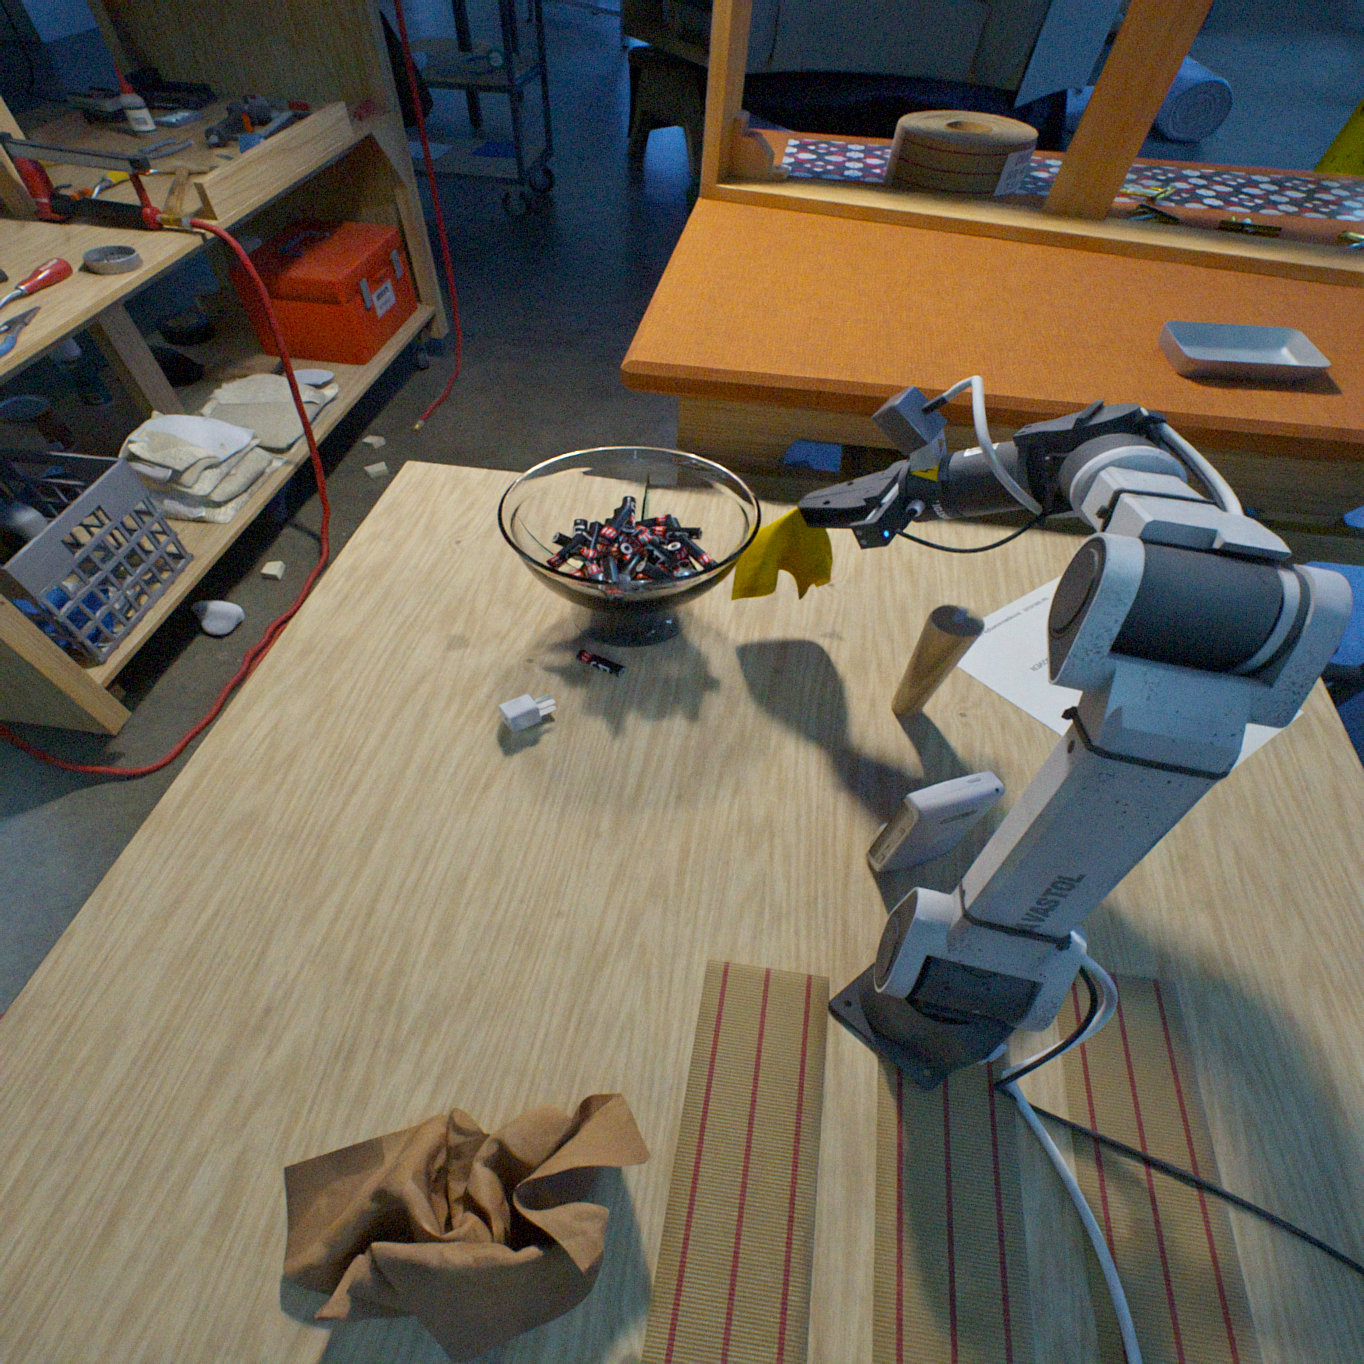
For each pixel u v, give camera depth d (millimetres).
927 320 1021
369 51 1842
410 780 701
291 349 2124
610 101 4661
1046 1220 501
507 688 775
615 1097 512
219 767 704
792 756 732
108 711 1420
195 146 1725
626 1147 473
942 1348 457
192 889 628
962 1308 469
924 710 773
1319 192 1405
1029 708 778
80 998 571
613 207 3536
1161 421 504
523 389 2482
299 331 2071
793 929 622
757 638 830
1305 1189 516
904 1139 526
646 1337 456
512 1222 477
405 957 598
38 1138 513
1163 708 328
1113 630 329
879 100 3145
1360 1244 498
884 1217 498
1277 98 5214
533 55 5340
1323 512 1005
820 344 969
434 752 722
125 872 636
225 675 1676
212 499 1660
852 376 919
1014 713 774
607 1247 484
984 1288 476
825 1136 528
